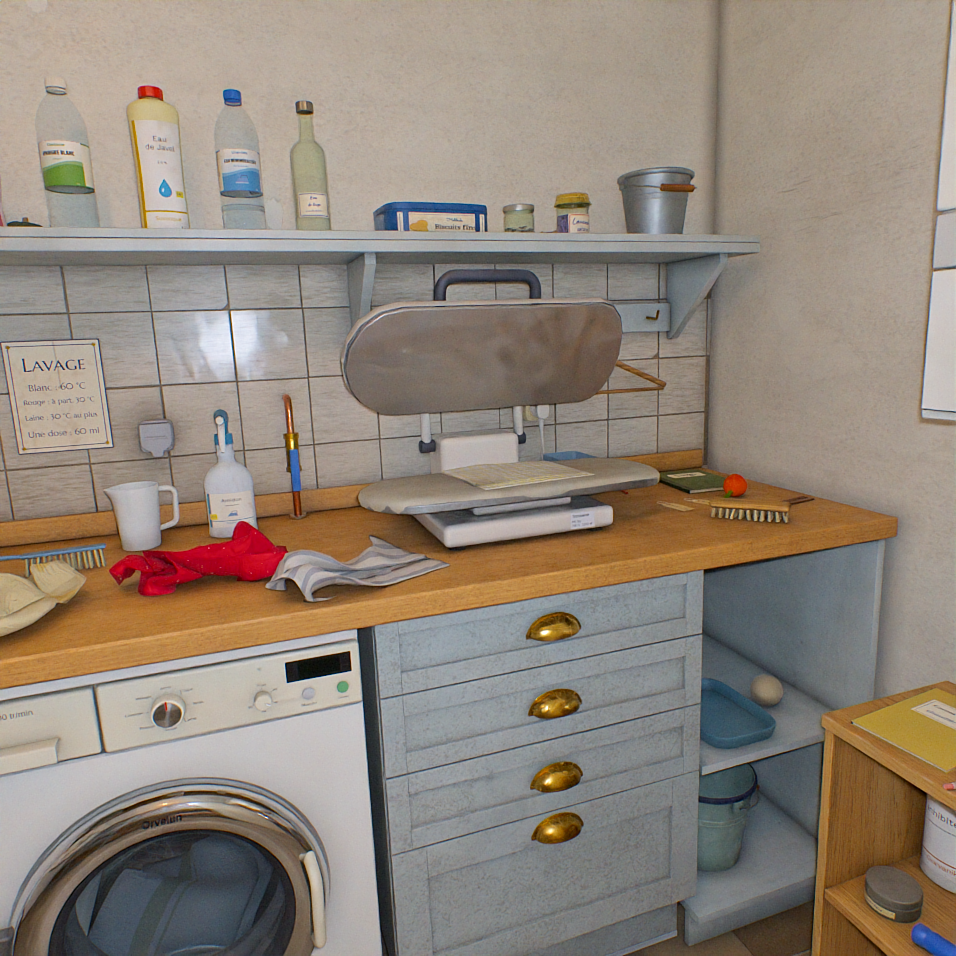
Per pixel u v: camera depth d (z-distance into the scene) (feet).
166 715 3.257
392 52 4.971
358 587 3.628
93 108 4.439
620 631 4.142
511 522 4.226
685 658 4.342
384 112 5.021
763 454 5.779
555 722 4.097
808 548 4.313
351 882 3.820
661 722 4.360
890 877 3.806
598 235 4.891
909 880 3.781
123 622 3.284
